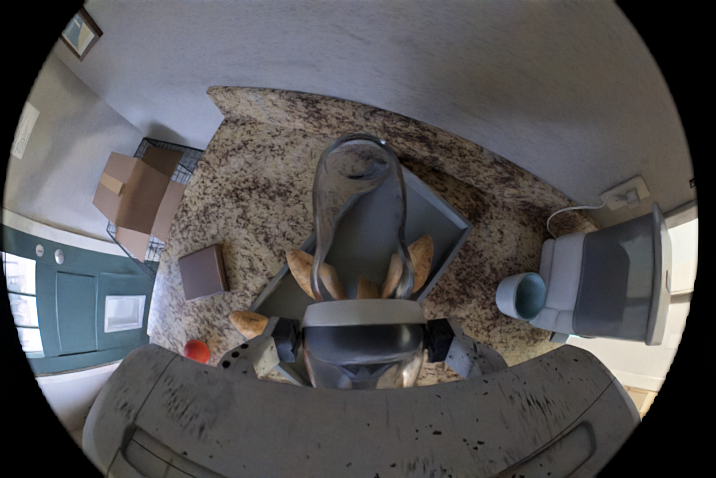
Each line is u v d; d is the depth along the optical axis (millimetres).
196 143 753
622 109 74
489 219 376
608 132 117
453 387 52
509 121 226
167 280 366
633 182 123
